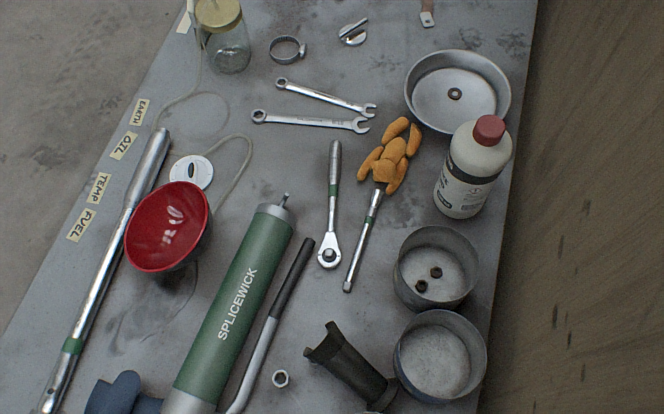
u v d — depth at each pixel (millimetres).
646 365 292
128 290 666
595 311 378
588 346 375
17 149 1784
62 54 1967
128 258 633
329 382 610
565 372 405
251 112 783
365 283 661
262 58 829
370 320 640
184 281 669
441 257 669
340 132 763
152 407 586
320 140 758
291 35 848
